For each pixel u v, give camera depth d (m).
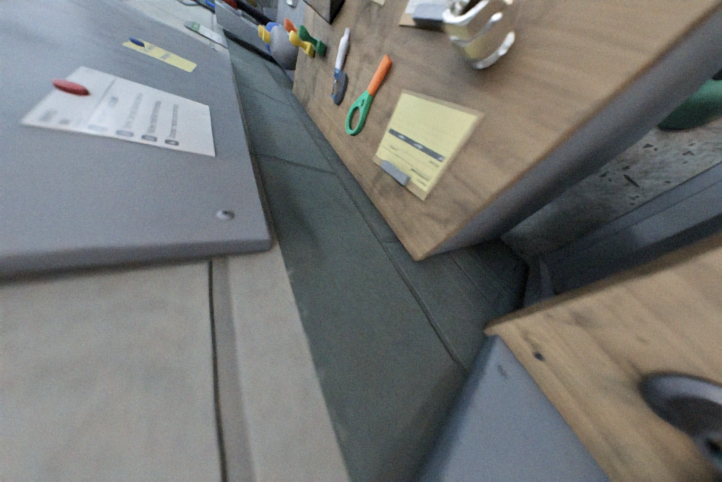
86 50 0.174
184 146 0.156
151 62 0.228
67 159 0.100
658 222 0.467
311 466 0.086
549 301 0.208
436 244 0.244
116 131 0.129
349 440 0.101
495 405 0.150
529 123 0.156
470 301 0.289
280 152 0.288
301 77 0.561
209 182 0.146
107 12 0.264
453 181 0.216
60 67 0.141
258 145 0.266
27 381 0.061
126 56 0.206
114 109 0.141
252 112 0.338
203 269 0.119
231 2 0.639
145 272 0.102
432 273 0.284
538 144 0.153
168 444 0.070
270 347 0.111
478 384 0.157
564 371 0.186
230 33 0.885
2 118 0.093
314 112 0.507
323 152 0.391
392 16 0.259
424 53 0.227
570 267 0.618
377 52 0.291
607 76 0.119
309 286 0.154
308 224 0.207
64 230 0.080
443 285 0.277
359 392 0.120
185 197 0.126
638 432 0.148
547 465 0.136
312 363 0.117
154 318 0.092
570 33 0.129
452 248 0.375
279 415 0.093
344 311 0.156
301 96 0.575
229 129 0.217
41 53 0.140
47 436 0.057
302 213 0.214
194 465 0.070
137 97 0.166
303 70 0.543
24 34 0.143
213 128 0.201
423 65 0.230
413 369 0.153
